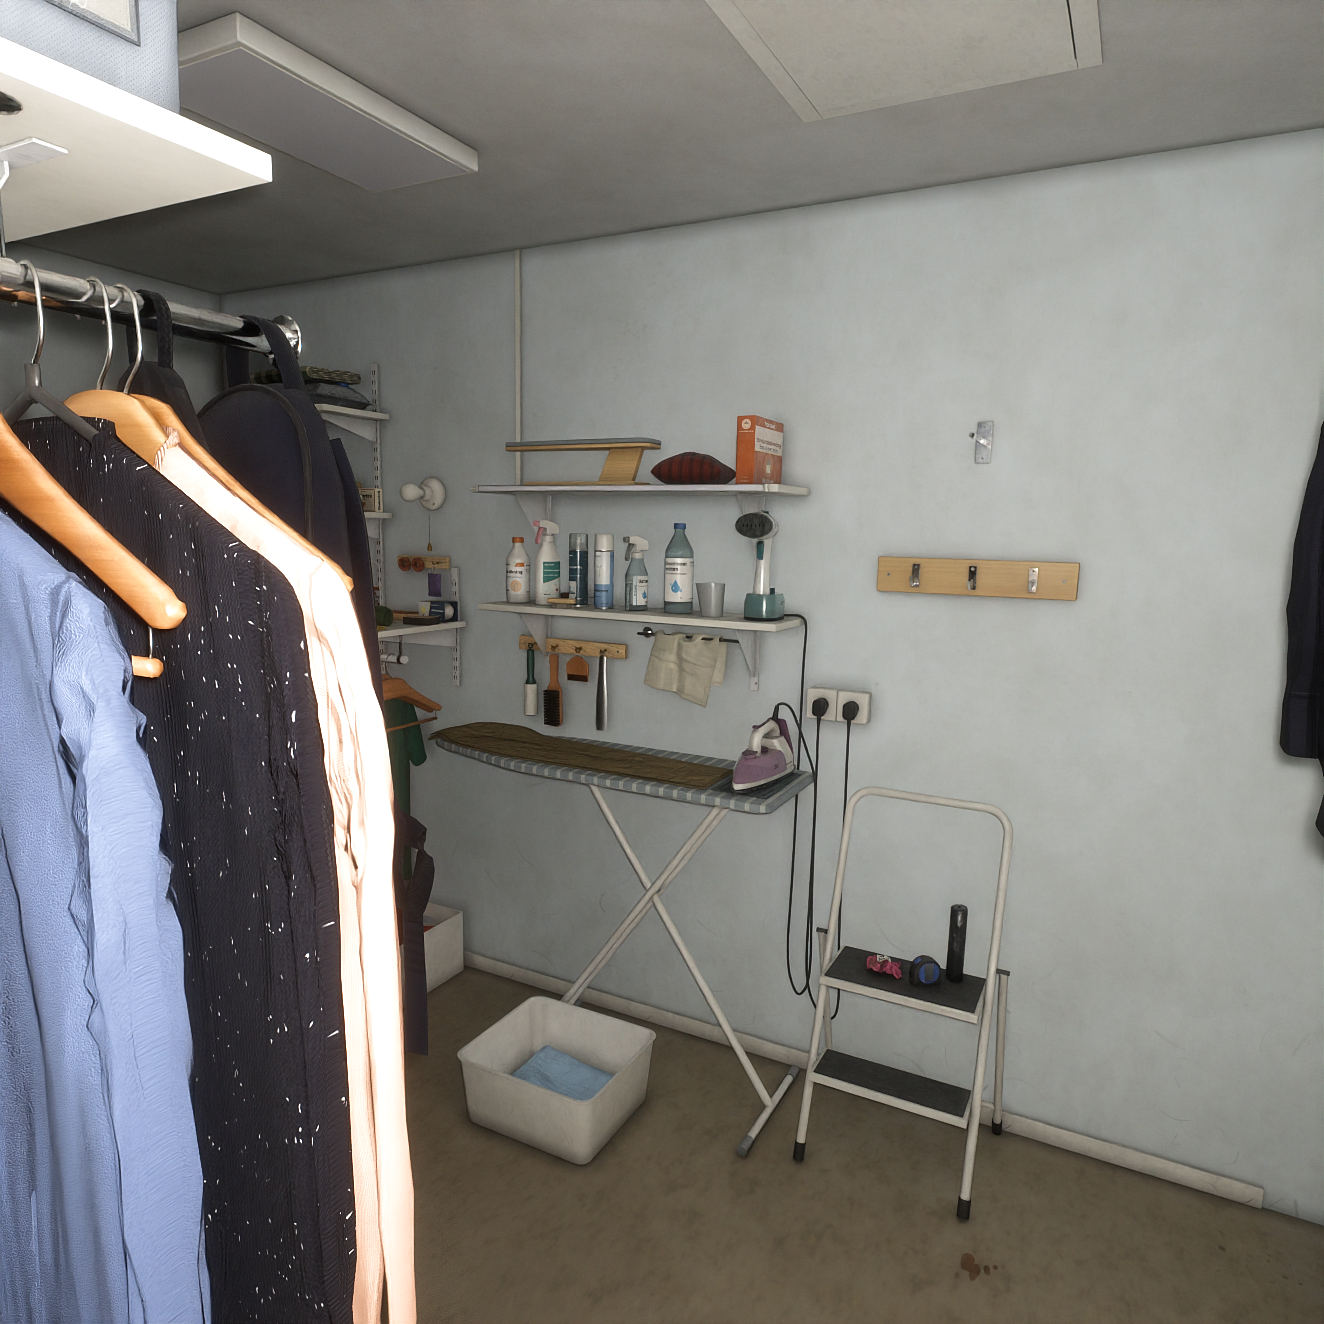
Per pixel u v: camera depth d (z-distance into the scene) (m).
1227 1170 2.171
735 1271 1.928
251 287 3.277
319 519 0.732
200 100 1.717
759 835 2.639
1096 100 1.743
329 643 0.563
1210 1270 1.956
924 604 2.332
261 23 1.533
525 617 2.779
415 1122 2.386
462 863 3.198
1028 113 1.803
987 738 2.302
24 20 0.585
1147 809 2.151
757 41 1.550
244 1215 0.609
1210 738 2.071
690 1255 1.968
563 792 2.950
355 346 3.120
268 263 2.966
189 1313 0.478
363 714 0.562
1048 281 2.105
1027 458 2.174
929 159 2.034
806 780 2.383
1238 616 2.015
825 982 2.251
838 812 2.515
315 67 1.638
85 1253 0.469
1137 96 1.724
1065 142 1.932
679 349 2.559
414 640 2.884
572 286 2.693
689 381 2.557
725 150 2.008
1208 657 2.052
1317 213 1.860
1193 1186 2.200
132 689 0.445
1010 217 2.124
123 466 0.572
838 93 1.724
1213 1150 2.180
